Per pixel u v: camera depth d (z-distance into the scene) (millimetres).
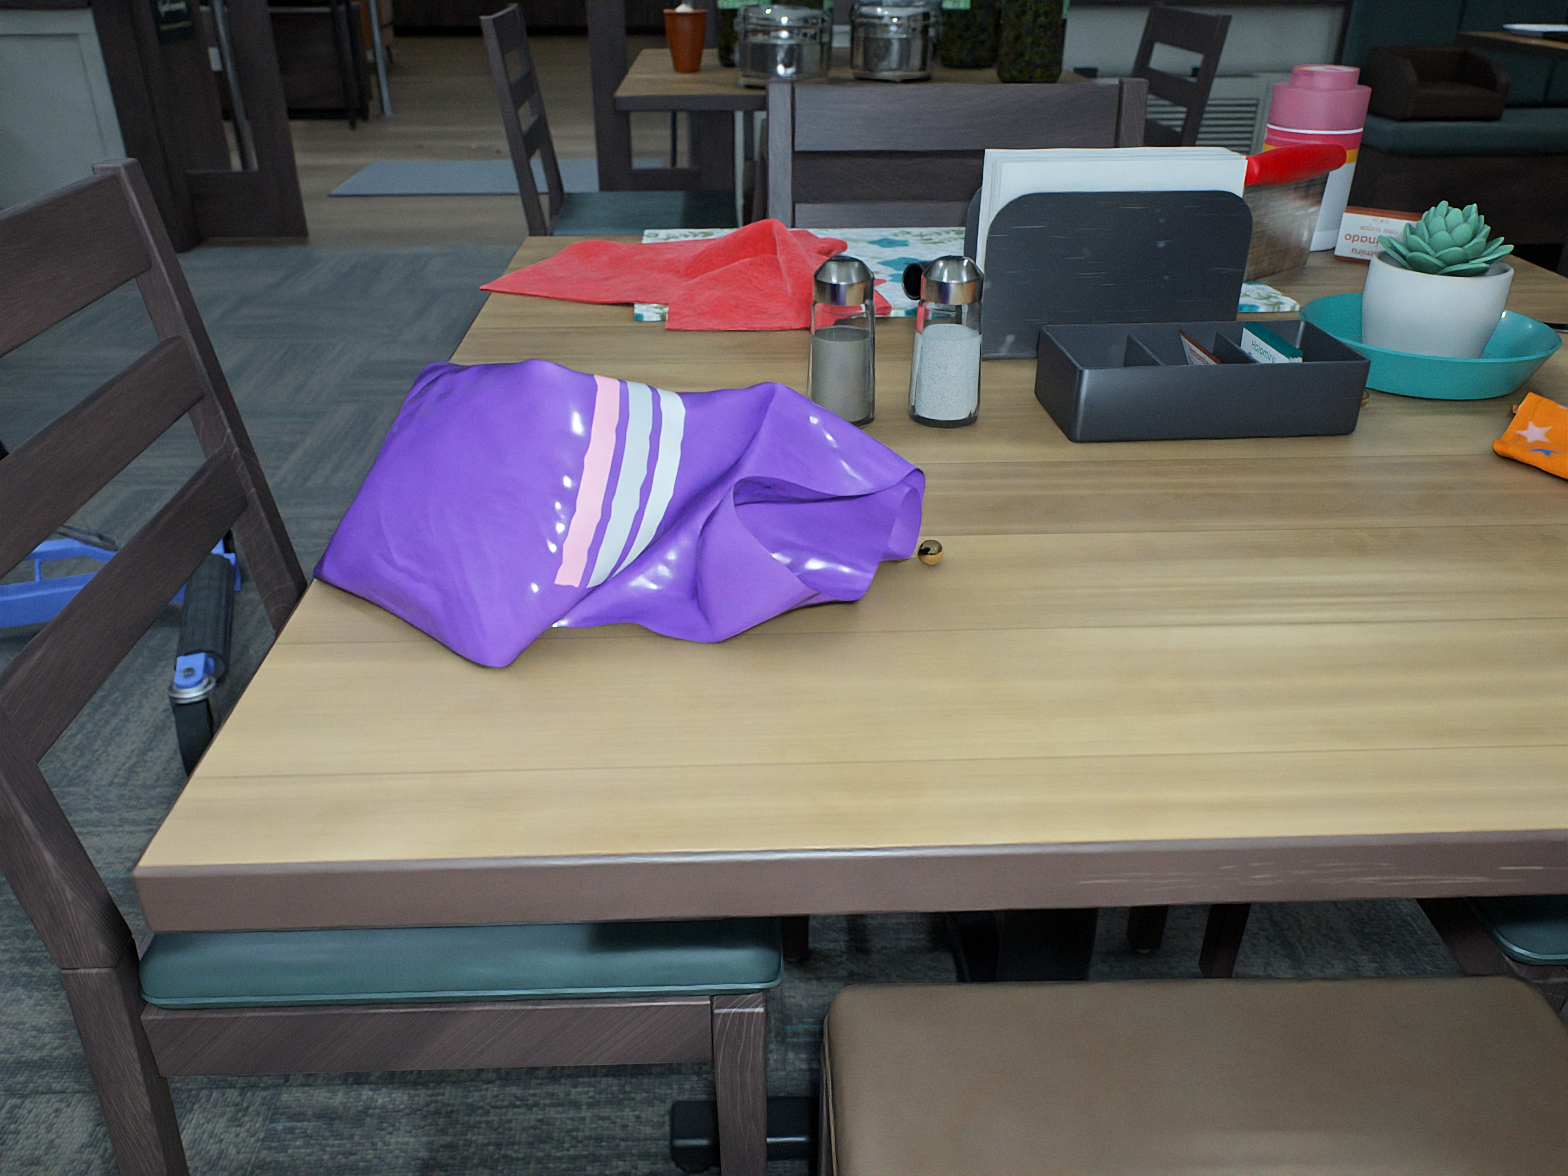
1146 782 425
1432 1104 640
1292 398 696
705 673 487
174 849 395
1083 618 525
